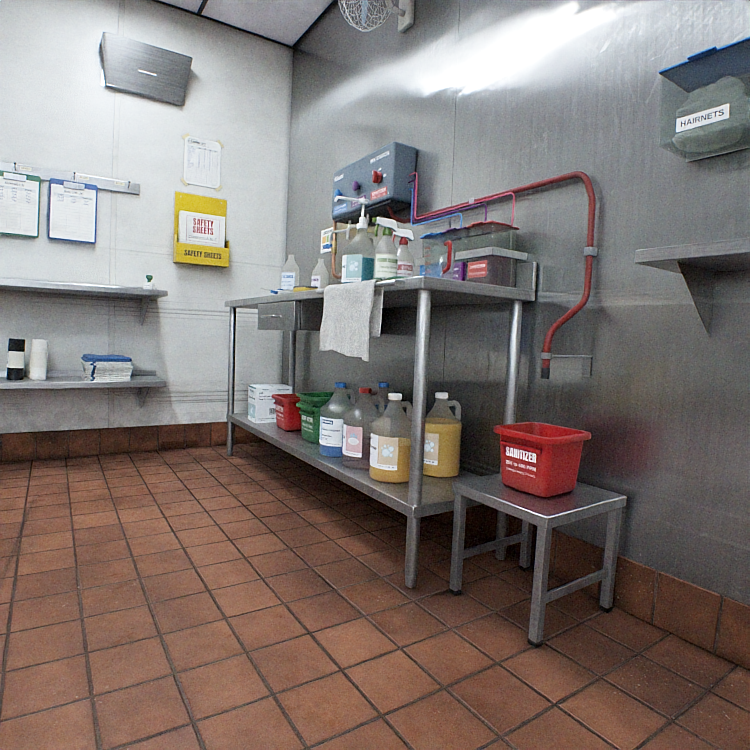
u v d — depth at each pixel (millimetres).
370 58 2440
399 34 2235
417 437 1417
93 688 969
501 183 1735
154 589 1373
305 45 3072
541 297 1597
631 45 1327
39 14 2459
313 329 2104
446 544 1780
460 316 1913
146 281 2865
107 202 2719
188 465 2671
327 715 938
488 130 1783
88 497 2087
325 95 2842
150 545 1656
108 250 2742
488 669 1094
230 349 2862
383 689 1018
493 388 1772
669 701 994
